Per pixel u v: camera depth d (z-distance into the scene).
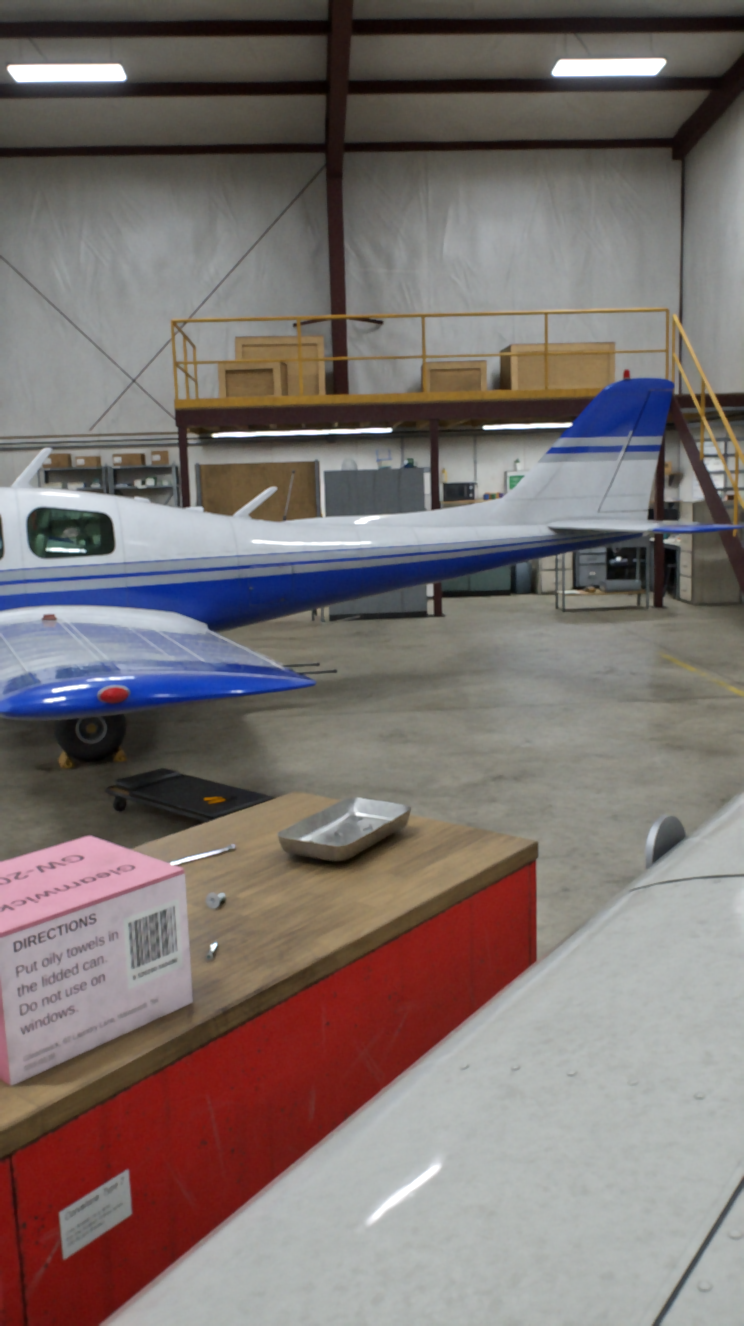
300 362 13.034
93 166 15.715
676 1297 0.465
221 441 15.606
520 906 1.840
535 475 9.200
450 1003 1.694
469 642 11.404
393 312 16.310
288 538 8.262
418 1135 0.629
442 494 15.626
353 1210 0.572
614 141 16.025
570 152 16.078
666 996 0.713
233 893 1.671
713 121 14.806
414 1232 0.538
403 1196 0.571
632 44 13.121
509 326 16.440
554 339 16.504
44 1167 1.119
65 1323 1.156
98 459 15.326
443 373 15.486
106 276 15.963
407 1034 1.609
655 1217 0.513
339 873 1.742
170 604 7.848
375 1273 0.515
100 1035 1.227
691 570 13.901
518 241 16.242
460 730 7.462
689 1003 0.697
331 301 16.063
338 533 8.482
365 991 1.521
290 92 13.861
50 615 6.585
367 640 11.773
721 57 13.554
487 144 15.922
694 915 0.830
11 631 5.769
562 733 7.284
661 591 13.756
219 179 15.845
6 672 3.615
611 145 16.031
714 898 0.852
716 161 14.942
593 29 12.538
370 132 15.521
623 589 13.730
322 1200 0.593
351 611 13.485
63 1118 1.130
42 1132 1.111
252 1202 0.637
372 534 8.586
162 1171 1.247
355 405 13.134
